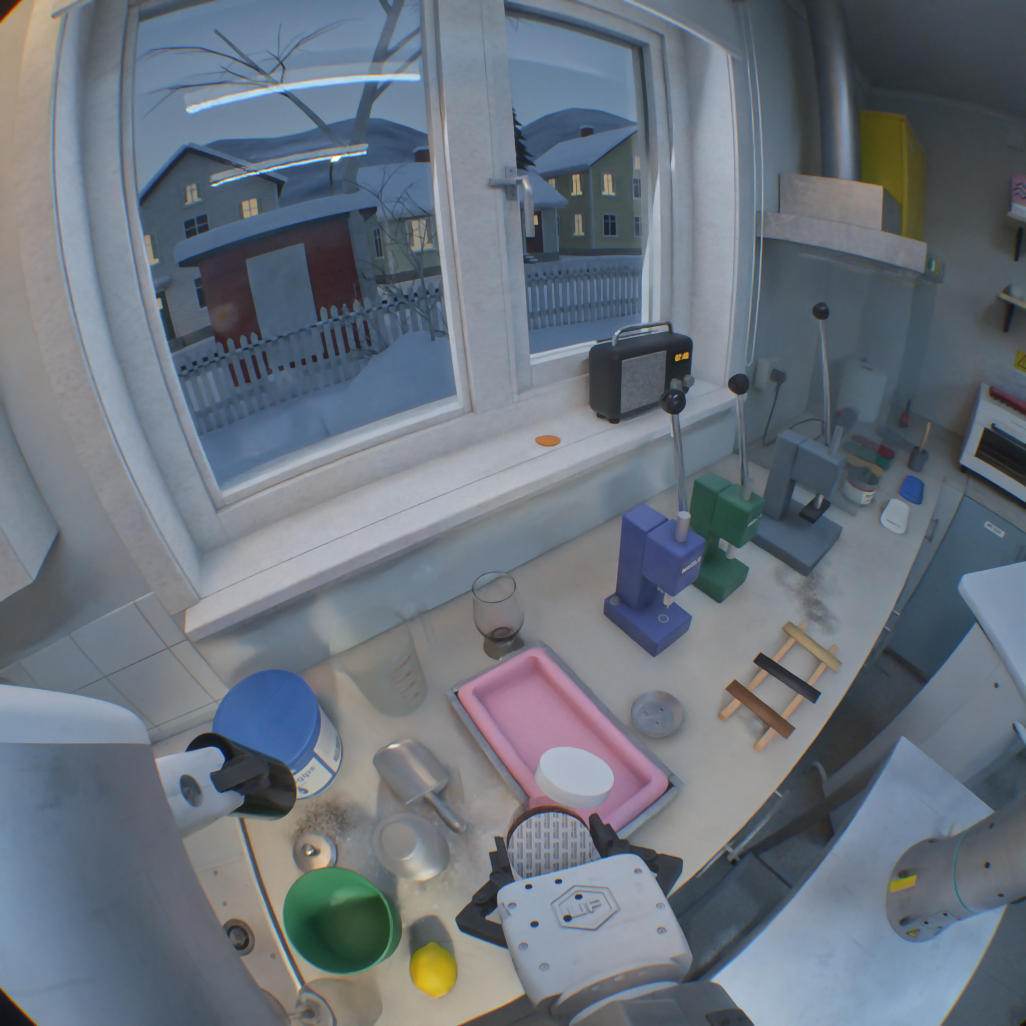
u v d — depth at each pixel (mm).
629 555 660
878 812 358
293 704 491
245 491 619
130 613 438
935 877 203
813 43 505
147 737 66
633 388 826
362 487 731
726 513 680
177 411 497
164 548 444
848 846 336
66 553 351
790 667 610
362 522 645
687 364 894
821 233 697
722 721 555
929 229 1024
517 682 634
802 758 1177
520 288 743
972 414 1051
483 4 386
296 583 541
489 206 618
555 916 177
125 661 450
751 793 453
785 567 800
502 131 563
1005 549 847
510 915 181
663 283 932
